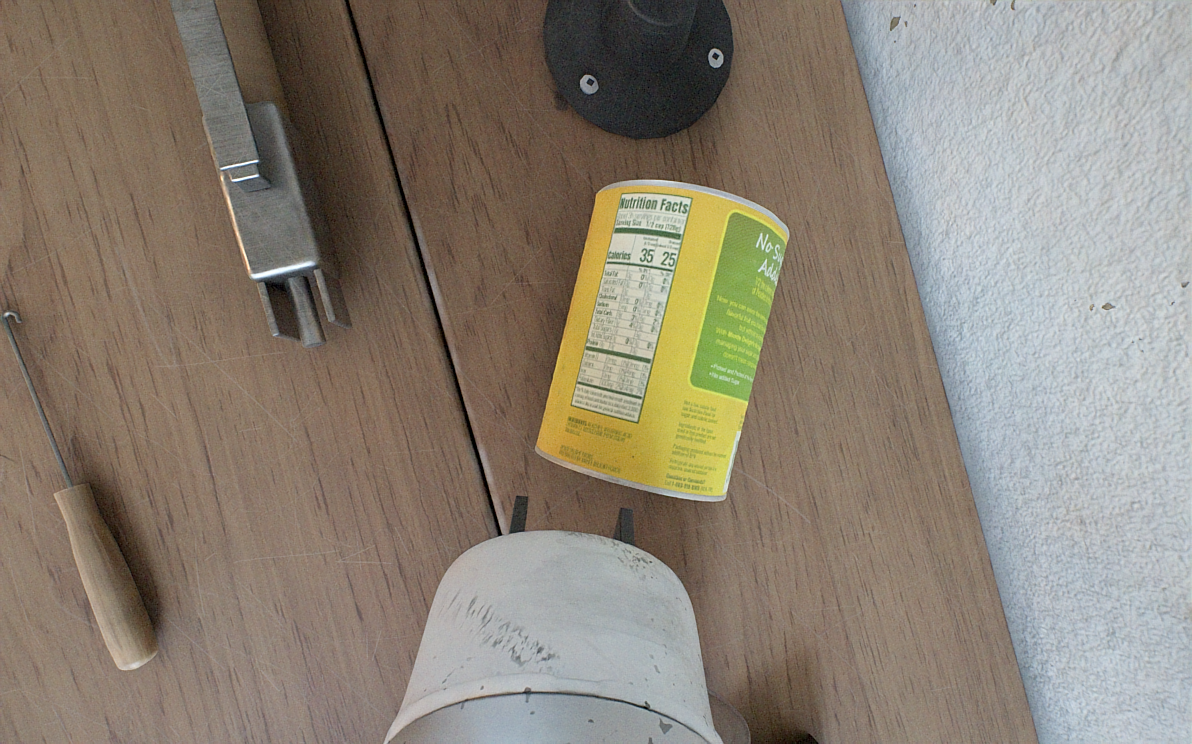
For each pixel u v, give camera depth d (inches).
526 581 5.67
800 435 11.01
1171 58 7.36
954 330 11.98
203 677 9.44
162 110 9.50
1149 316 8.42
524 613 5.36
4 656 9.03
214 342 9.55
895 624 11.22
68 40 9.32
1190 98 7.29
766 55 11.04
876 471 11.22
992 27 9.47
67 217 9.27
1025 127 9.40
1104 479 9.75
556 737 3.95
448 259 10.12
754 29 11.02
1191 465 8.42
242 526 9.56
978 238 10.82
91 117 9.34
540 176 10.38
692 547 10.66
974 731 11.43
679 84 10.36
